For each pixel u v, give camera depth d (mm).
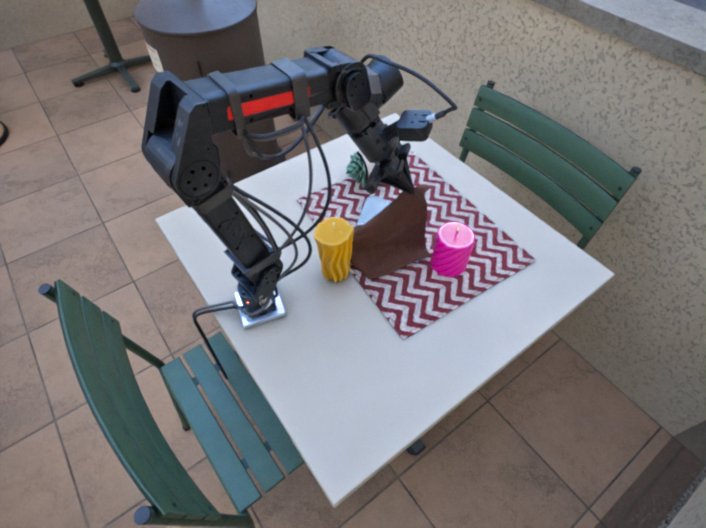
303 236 641
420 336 795
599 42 1035
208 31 1481
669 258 1144
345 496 636
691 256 1095
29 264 1825
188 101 451
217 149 497
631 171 963
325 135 2385
